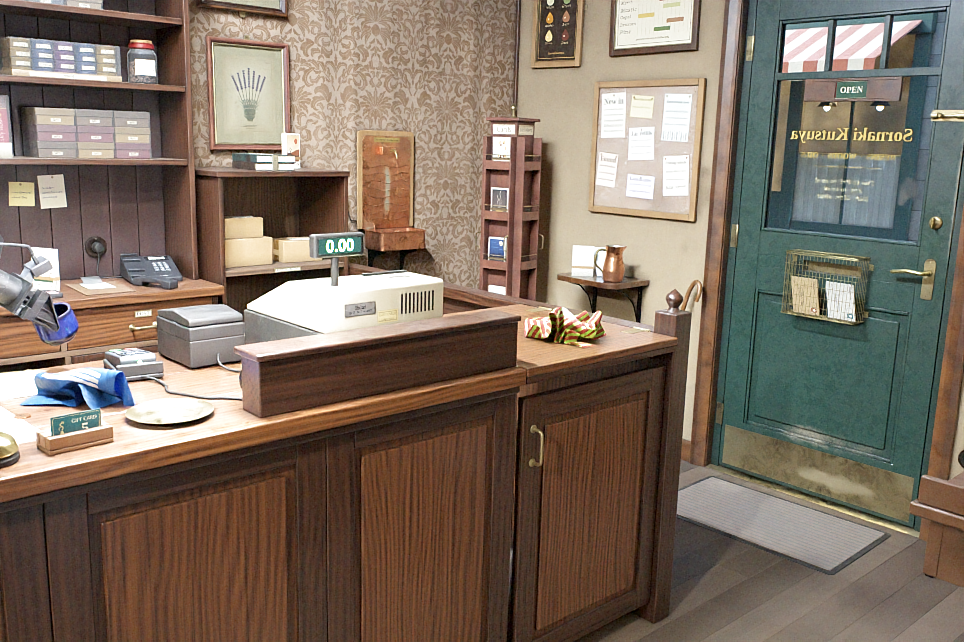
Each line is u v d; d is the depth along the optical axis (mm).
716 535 3448
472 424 2153
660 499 2715
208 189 3424
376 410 1890
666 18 4055
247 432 1691
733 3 3790
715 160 3935
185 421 1677
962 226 3228
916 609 2933
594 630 2751
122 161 3235
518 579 2347
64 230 3365
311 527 1870
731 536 3436
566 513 2441
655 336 2601
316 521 1877
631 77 4249
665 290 4243
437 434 2082
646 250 4299
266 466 1773
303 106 3981
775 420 3942
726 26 3821
